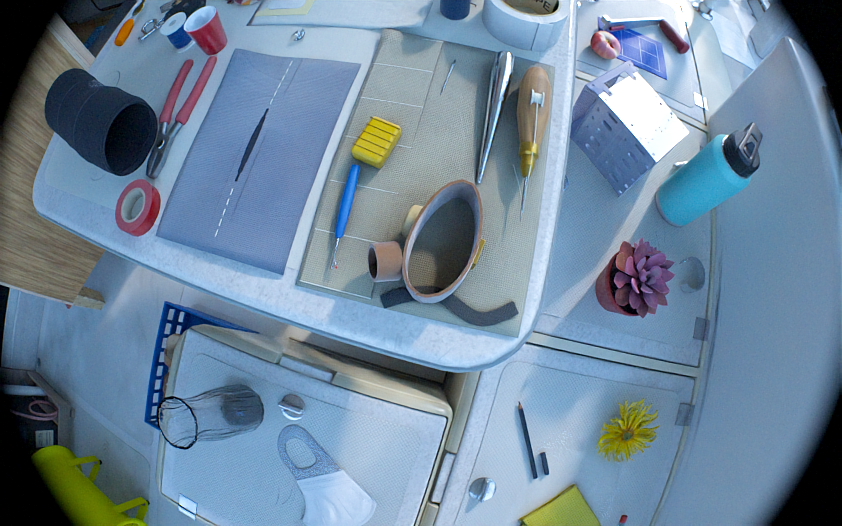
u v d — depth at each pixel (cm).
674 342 59.7
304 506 54.2
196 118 40.1
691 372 58.3
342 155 38.0
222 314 106.7
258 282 35.6
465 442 57.1
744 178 43.5
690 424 55.8
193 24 38.4
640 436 53.7
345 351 104.5
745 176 43.4
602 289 57.5
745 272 52.0
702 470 46.4
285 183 37.4
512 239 35.9
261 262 35.5
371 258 34.2
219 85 41.2
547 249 36.3
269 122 39.1
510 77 38.3
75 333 104.4
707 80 73.8
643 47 74.9
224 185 37.6
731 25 139.0
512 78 38.9
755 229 50.7
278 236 36.0
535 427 57.3
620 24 72.9
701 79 73.7
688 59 75.3
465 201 36.8
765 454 33.0
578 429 56.9
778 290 41.7
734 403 45.4
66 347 103.0
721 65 75.6
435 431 57.6
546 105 36.3
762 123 49.1
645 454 55.2
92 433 95.6
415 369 103.3
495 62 38.6
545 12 41.7
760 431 36.3
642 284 51.5
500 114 37.8
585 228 64.6
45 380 96.6
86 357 102.5
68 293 87.1
